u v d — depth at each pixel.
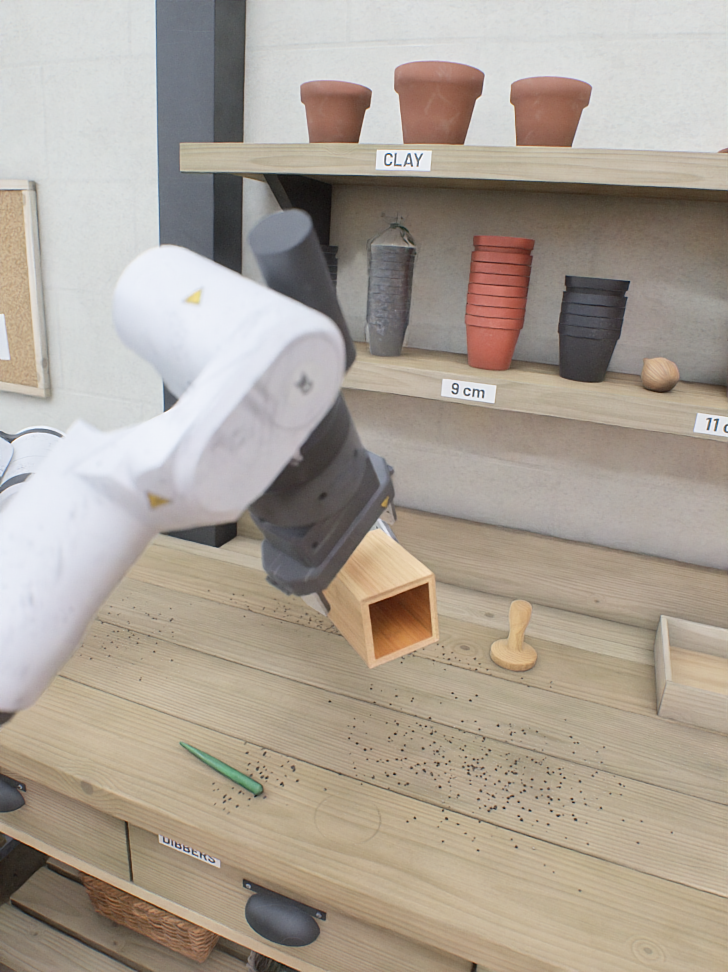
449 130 0.915
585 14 0.955
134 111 1.259
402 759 0.810
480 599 1.214
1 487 0.664
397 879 0.648
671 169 0.752
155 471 0.283
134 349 0.357
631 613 1.150
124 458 0.290
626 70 0.958
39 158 1.367
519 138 0.896
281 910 0.716
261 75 1.153
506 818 0.731
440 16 1.025
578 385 0.923
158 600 1.132
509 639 1.021
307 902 0.714
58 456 0.306
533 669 1.012
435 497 1.266
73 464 0.299
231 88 1.132
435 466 1.248
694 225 0.985
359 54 1.085
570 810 0.747
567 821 0.731
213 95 1.092
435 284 1.151
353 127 0.978
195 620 1.080
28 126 1.355
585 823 0.730
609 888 0.651
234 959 1.208
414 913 0.616
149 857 0.793
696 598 1.102
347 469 0.400
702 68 0.923
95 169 1.327
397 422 1.250
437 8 1.023
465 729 0.871
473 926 0.605
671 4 0.914
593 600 1.168
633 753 0.844
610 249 1.036
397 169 0.861
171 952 1.211
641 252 1.022
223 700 0.893
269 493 0.385
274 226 0.335
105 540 0.304
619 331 0.930
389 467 0.514
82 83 1.282
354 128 0.980
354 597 0.543
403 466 1.271
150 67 1.222
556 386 0.877
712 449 1.066
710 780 0.804
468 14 1.010
